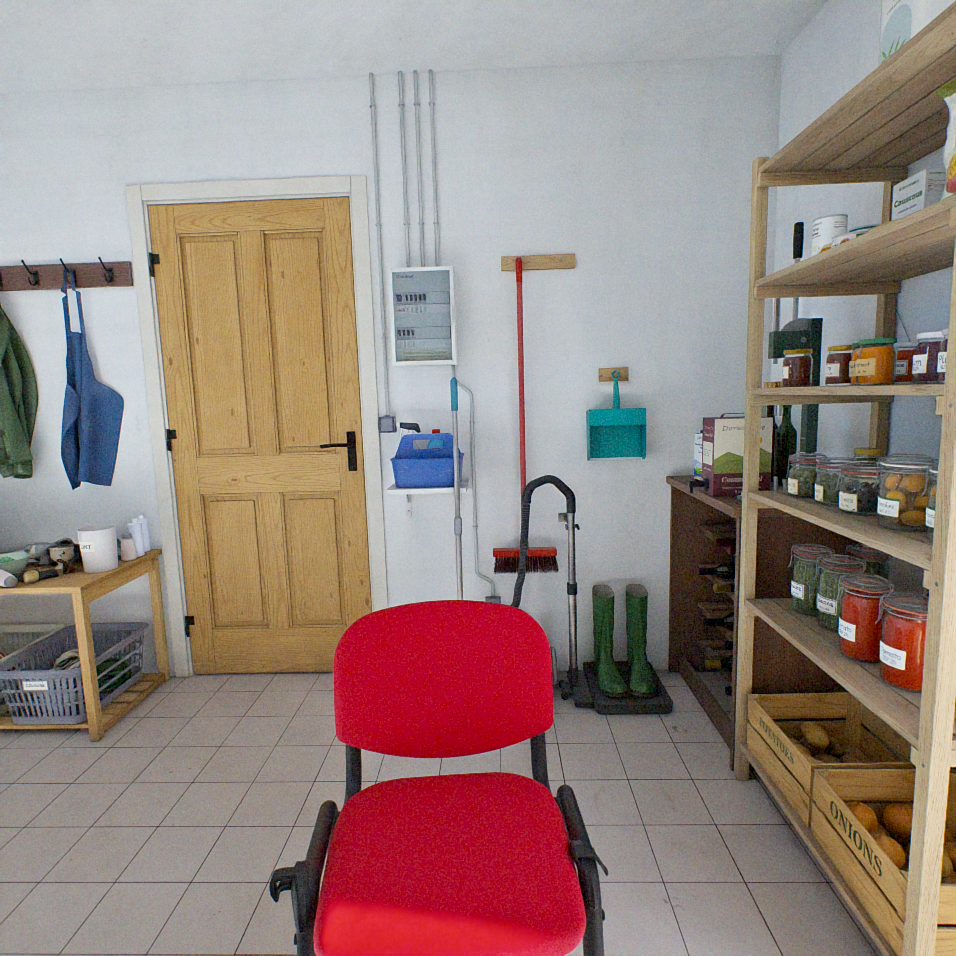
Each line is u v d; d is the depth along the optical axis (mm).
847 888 1325
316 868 1029
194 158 2436
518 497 2579
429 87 2354
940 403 996
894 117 1325
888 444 1743
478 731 1317
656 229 2413
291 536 2641
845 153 1515
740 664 1850
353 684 1302
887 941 1195
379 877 998
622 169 2387
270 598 2678
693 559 2559
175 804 1866
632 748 2084
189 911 1471
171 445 2606
